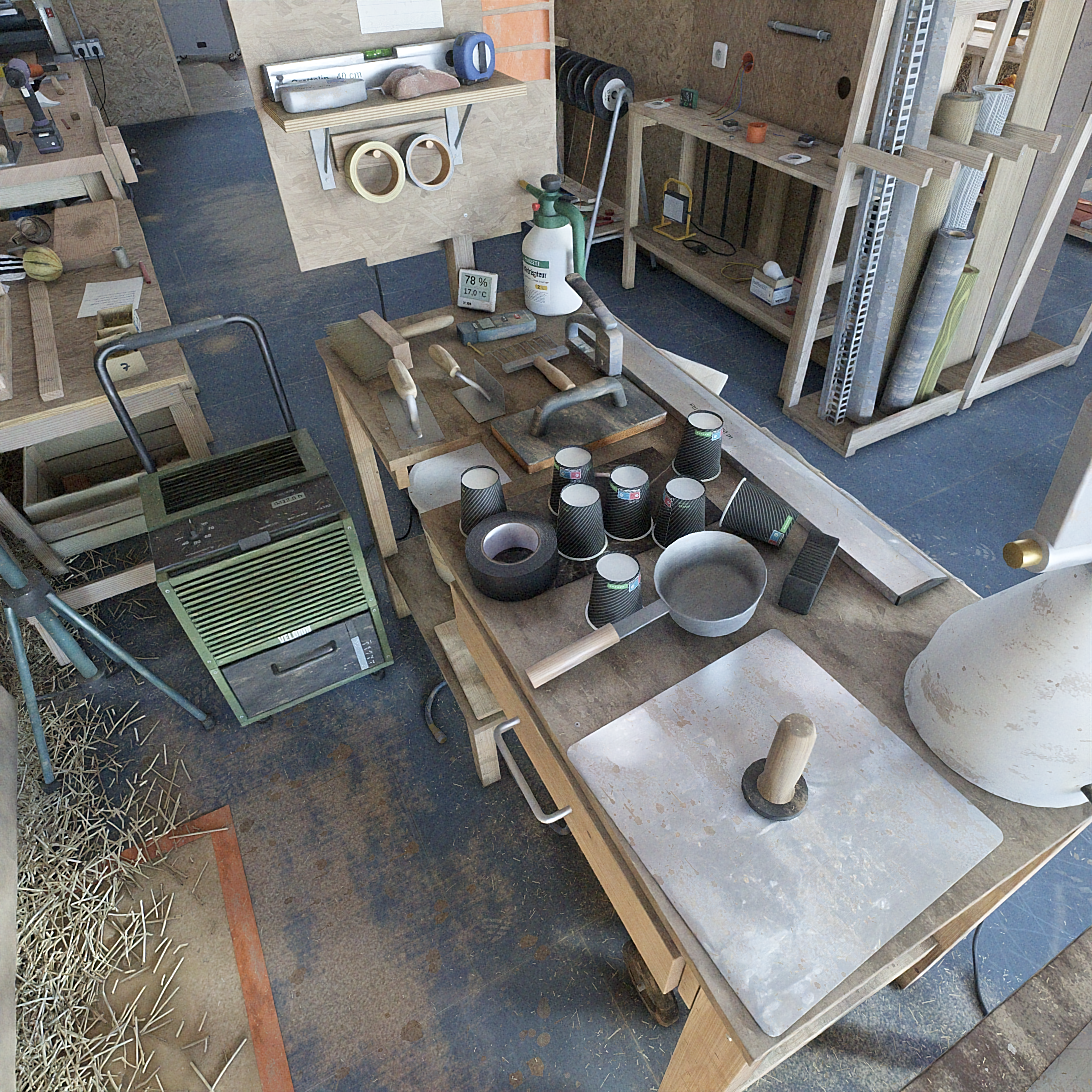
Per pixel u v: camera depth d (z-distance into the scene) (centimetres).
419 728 181.8
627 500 102.0
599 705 86.6
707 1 284.9
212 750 179.0
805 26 249.8
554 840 160.5
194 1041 135.0
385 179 139.6
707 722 84.3
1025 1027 66.4
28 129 260.3
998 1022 66.8
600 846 79.4
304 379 303.9
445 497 165.5
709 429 110.3
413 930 147.9
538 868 156.2
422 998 139.1
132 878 156.3
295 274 379.9
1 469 245.5
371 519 181.5
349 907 151.5
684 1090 91.4
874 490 242.5
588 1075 129.7
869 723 83.6
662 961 72.9
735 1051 67.0
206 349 324.8
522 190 154.0
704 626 88.8
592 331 149.1
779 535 101.6
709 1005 69.3
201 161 525.9
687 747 82.0
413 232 148.4
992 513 232.8
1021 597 72.9
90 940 147.4
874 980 118.9
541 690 88.4
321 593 162.9
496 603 98.8
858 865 72.1
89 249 212.4
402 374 126.8
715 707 85.7
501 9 131.2
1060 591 68.9
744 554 94.1
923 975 139.5
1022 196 252.1
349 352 140.9
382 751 177.5
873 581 98.7
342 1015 137.4
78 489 241.9
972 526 228.7
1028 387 284.4
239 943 146.9
